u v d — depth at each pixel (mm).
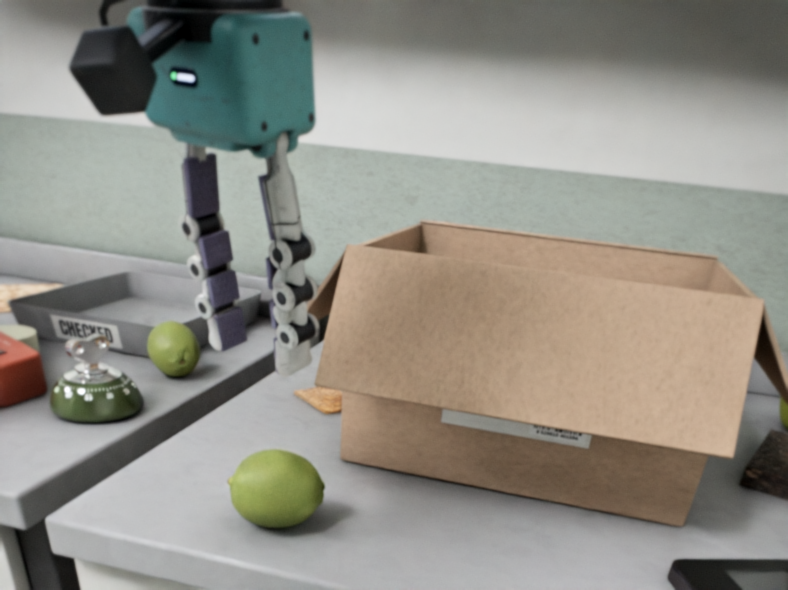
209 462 602
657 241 901
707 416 468
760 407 885
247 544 491
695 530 572
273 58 304
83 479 594
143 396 726
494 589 470
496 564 498
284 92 317
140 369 800
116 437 631
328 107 926
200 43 300
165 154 1014
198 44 301
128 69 263
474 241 721
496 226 944
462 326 503
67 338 852
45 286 1098
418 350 507
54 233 1127
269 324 1031
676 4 777
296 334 390
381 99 904
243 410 717
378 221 982
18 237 1148
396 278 516
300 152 963
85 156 1048
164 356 750
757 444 765
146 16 300
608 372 482
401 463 611
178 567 487
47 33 972
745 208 858
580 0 798
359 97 910
